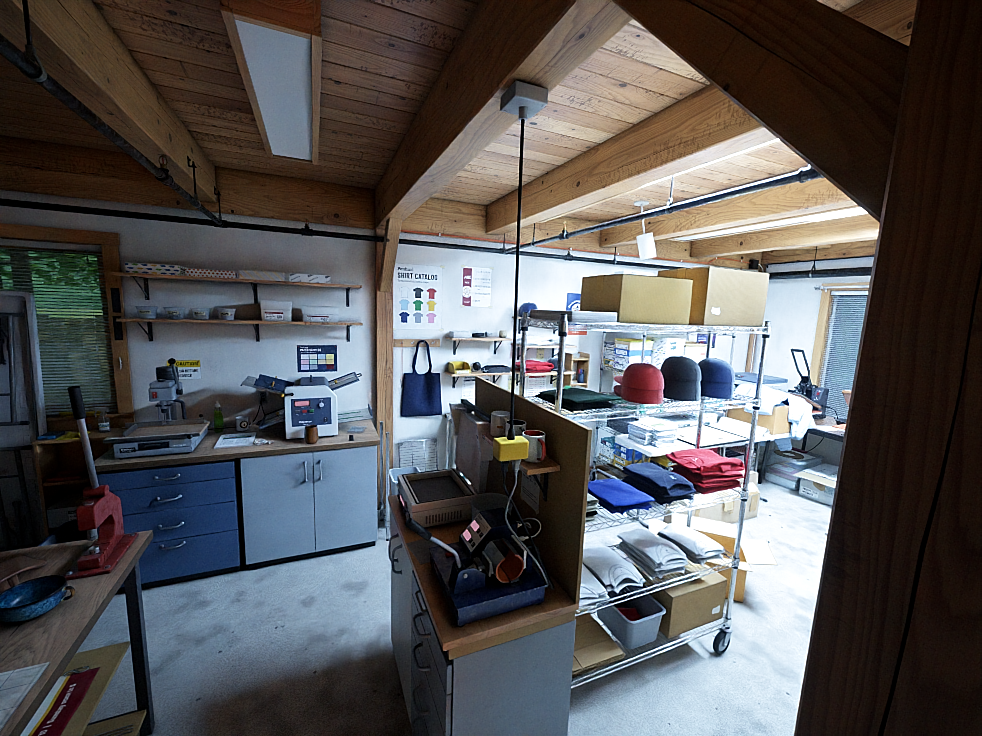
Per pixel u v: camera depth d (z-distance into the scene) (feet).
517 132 7.087
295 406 9.501
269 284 10.465
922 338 1.170
